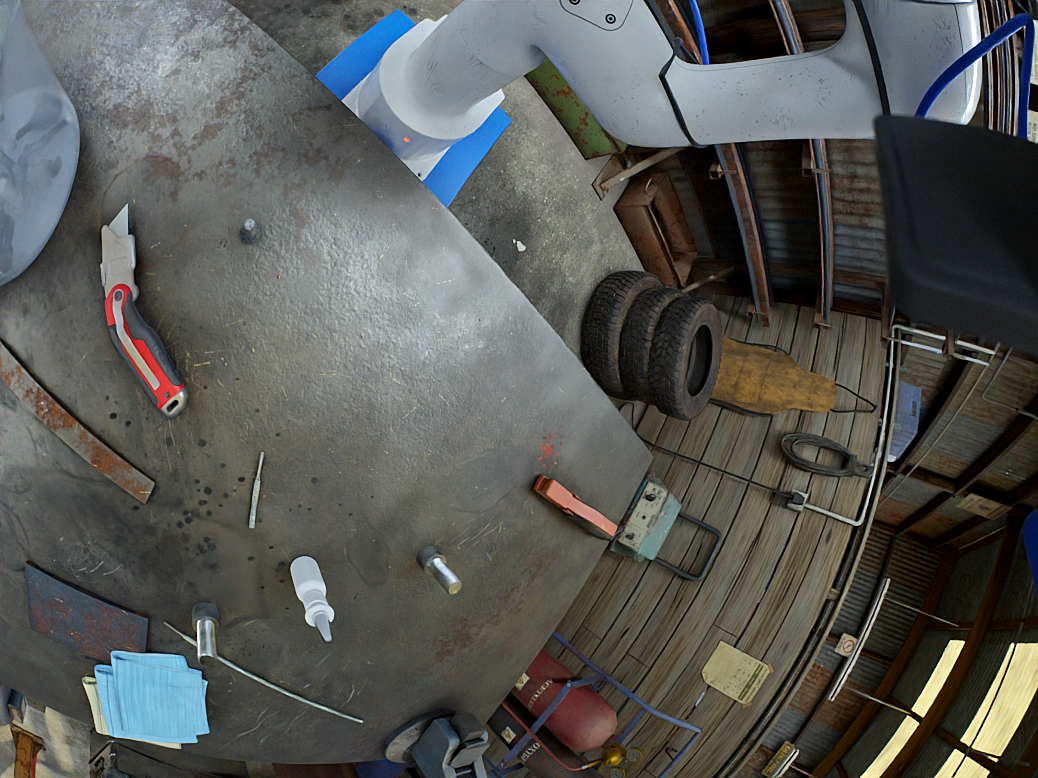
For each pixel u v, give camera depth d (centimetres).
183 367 21.2
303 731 32.7
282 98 20.3
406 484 37.1
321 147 24.0
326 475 31.2
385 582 37.7
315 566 30.2
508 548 49.9
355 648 36.5
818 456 138.2
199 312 21.3
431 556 38.8
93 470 16.3
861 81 7.9
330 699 35.1
